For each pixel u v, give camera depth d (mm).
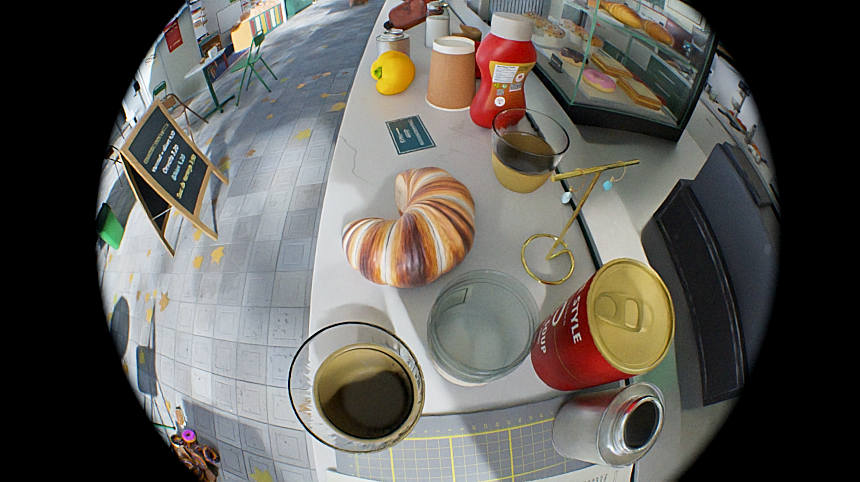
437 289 271
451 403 212
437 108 437
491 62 306
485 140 394
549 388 216
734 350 168
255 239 1424
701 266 271
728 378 162
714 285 239
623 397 136
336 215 317
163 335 1002
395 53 412
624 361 129
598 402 151
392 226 246
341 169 358
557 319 193
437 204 244
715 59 1007
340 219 313
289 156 1810
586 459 133
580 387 181
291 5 5509
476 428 196
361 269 241
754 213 162
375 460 177
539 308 260
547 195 339
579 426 150
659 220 373
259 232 1451
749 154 760
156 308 1089
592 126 524
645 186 432
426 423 199
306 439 881
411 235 229
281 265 1342
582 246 299
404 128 405
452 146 384
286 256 1372
